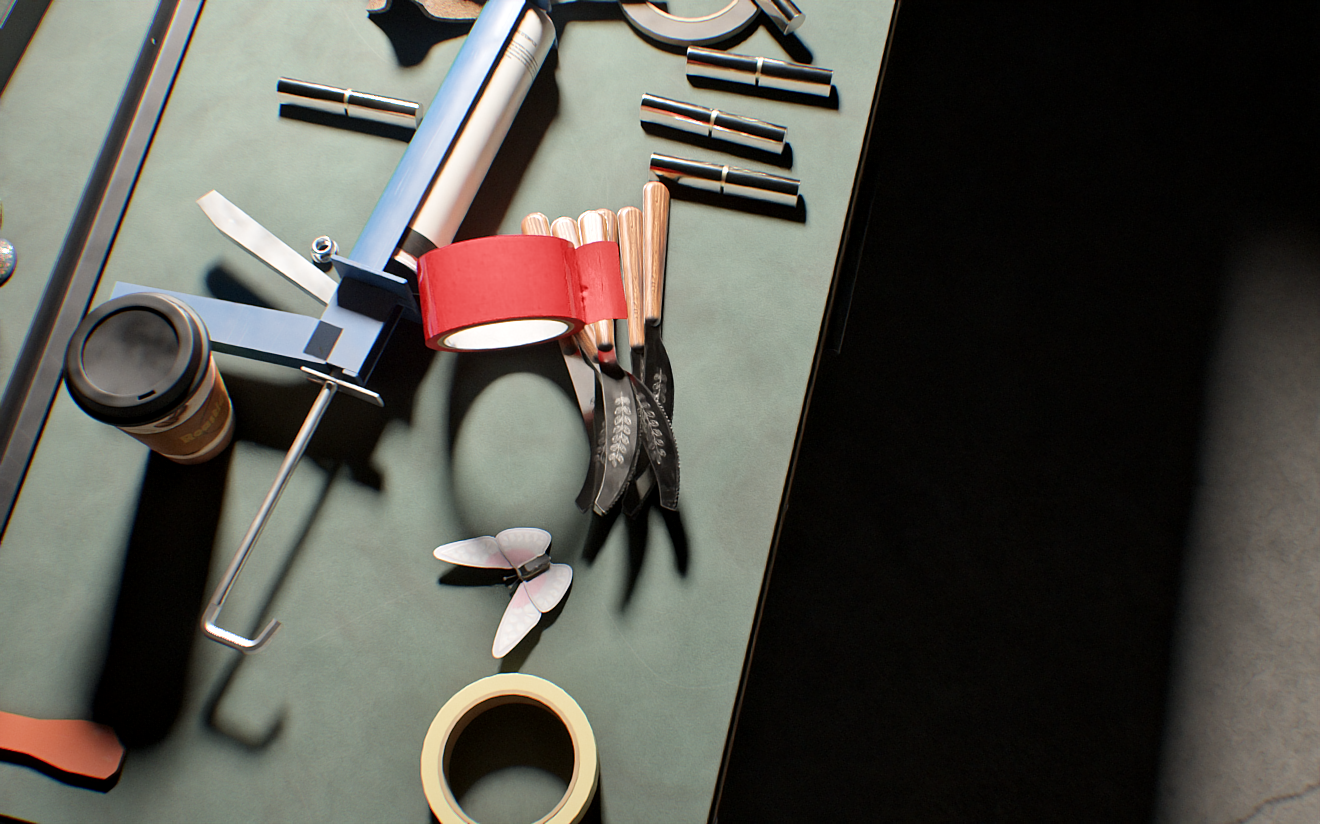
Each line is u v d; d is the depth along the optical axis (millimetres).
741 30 1067
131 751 880
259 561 923
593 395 955
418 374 970
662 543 921
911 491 1825
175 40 1073
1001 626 1757
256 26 1082
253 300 994
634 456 909
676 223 1009
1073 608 1763
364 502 937
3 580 923
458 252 886
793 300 984
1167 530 1797
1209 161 1995
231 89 1061
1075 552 1790
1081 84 2048
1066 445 1843
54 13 1091
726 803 1686
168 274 1004
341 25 1080
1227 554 1784
